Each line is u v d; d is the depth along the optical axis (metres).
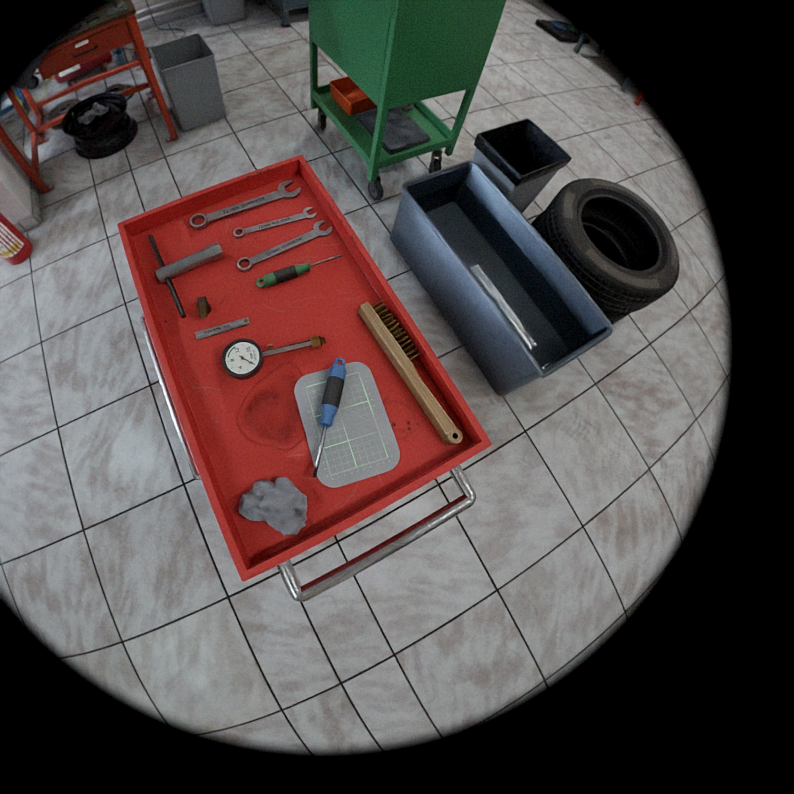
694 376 1.367
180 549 1.127
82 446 1.245
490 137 1.383
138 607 1.053
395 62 1.073
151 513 1.167
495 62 2.215
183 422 0.517
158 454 1.242
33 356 1.374
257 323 0.617
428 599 1.078
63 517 1.149
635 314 1.478
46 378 1.340
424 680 0.983
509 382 1.227
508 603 1.068
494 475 1.226
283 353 0.596
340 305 0.632
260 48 2.214
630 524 1.149
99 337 1.409
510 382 1.222
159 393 1.326
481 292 1.156
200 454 0.501
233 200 0.720
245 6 2.495
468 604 1.070
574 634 1.014
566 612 1.047
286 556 0.453
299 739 0.905
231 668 0.993
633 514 1.163
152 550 1.123
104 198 1.692
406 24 0.963
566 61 2.312
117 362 1.369
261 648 1.020
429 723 0.922
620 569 1.090
